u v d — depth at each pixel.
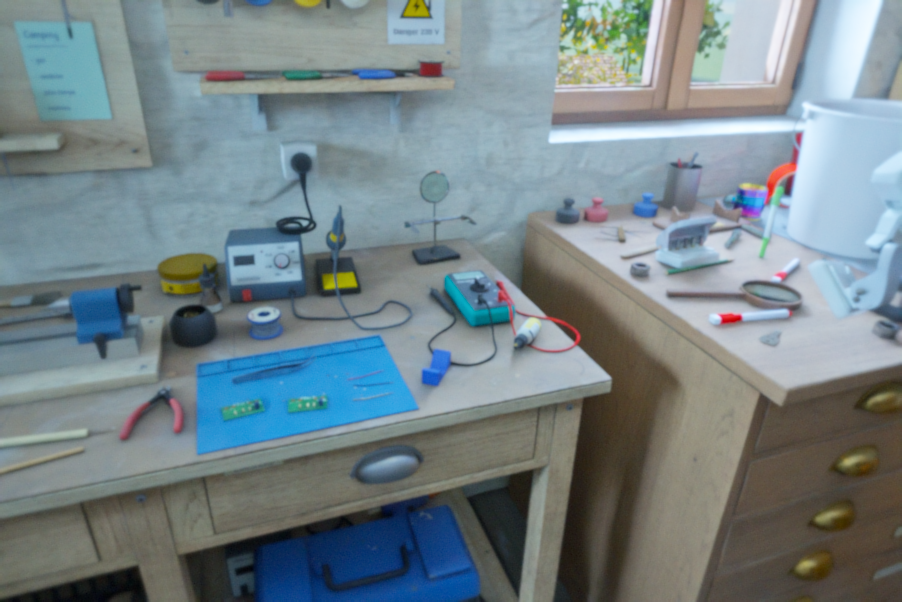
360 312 1.023
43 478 0.657
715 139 1.489
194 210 1.145
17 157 0.997
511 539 1.599
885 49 1.555
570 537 1.384
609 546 1.223
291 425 0.746
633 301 1.039
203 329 0.904
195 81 1.052
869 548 1.123
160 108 1.054
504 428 0.870
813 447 0.904
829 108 1.256
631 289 1.040
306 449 0.730
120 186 1.086
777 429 0.851
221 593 1.262
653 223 1.311
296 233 1.078
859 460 0.935
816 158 1.161
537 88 1.274
